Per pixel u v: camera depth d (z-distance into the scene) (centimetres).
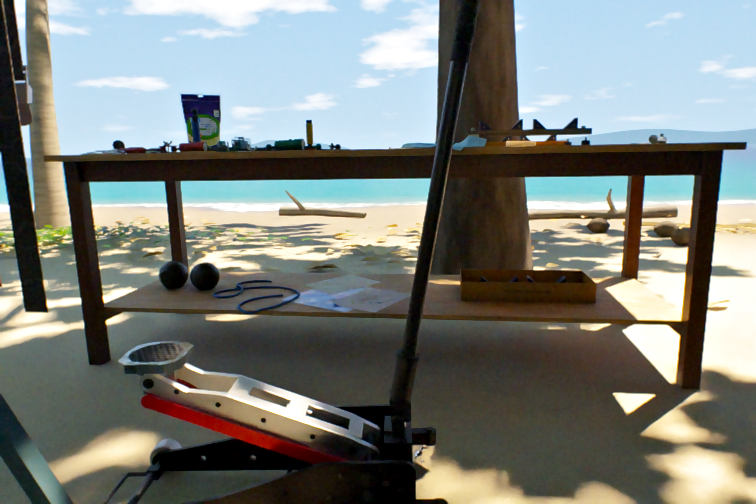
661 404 164.8
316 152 173.5
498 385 180.2
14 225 101.0
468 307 194.7
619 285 221.5
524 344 217.4
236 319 257.3
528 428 152.2
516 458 137.6
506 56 289.6
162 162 186.5
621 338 222.1
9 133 97.6
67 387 185.0
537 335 227.5
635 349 209.8
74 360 209.3
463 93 291.6
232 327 245.5
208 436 151.1
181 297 215.6
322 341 225.2
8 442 95.3
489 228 297.4
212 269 225.1
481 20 282.3
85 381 189.6
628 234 231.4
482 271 222.2
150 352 114.0
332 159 178.1
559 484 126.6
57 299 299.4
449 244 306.9
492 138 292.7
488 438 147.3
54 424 159.5
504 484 127.0
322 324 247.4
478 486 126.5
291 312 193.9
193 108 217.4
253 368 198.3
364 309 194.4
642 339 220.5
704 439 144.8
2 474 134.8
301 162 179.7
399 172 175.9
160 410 110.0
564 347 213.3
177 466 132.2
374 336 230.1
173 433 153.1
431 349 213.8
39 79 686.1
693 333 171.1
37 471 97.1
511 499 121.5
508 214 299.7
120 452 143.8
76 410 168.1
